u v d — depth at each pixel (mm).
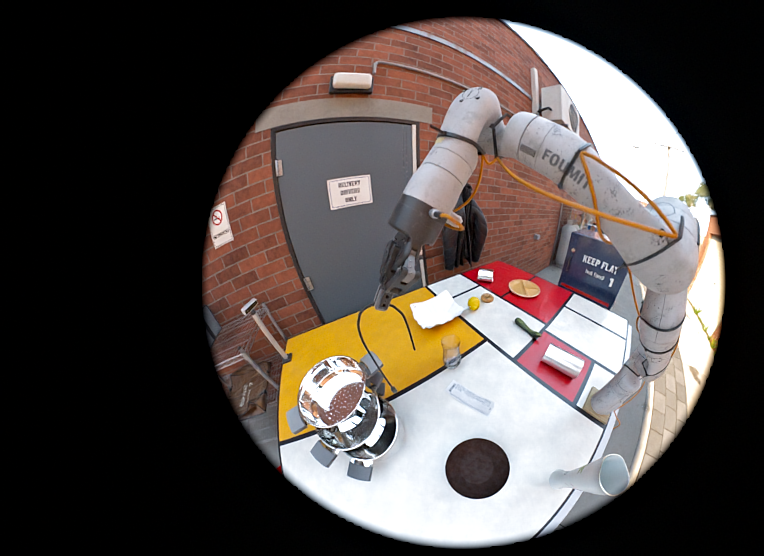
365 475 203
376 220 1053
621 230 120
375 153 832
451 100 912
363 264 1114
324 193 739
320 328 744
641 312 201
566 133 115
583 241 1067
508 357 663
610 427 318
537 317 889
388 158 904
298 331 882
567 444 318
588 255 1067
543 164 150
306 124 444
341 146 669
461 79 830
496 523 145
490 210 1756
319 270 896
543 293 1112
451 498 216
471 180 1427
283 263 695
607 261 955
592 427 342
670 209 82
